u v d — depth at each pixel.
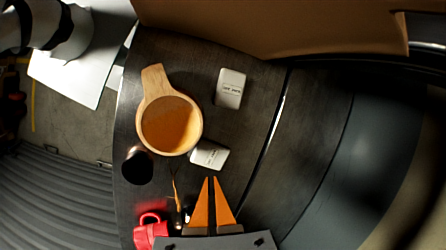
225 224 0.138
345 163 0.496
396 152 0.287
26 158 0.574
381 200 0.298
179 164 0.318
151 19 0.189
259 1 0.104
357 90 0.480
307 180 0.473
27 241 0.190
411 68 0.079
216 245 0.106
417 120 0.212
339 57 0.189
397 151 0.284
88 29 0.254
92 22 0.262
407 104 0.254
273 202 0.450
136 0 0.126
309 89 0.358
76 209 0.570
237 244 0.105
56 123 0.795
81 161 0.932
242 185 0.384
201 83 0.282
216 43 0.266
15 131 0.610
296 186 0.461
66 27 0.172
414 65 0.071
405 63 0.084
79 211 0.573
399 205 0.220
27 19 0.066
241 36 0.203
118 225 0.322
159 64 0.198
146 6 0.144
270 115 0.345
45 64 0.244
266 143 0.375
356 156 0.453
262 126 0.347
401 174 0.249
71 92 0.305
